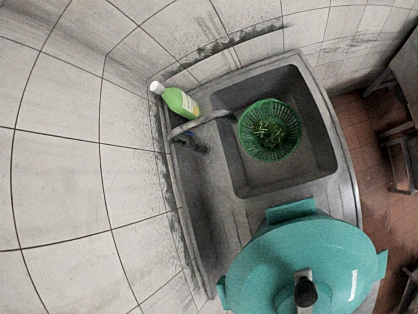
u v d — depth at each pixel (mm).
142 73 514
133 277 272
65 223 193
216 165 612
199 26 381
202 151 604
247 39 463
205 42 450
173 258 412
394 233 709
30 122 166
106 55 374
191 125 358
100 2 205
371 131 934
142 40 375
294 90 677
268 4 321
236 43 477
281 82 655
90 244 222
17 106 137
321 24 383
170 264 391
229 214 573
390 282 569
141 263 310
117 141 370
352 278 161
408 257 531
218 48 488
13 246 85
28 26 118
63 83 240
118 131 381
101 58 356
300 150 715
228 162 619
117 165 352
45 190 176
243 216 552
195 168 642
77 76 278
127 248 295
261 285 230
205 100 657
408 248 565
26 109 157
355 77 793
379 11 221
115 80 403
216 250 578
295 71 550
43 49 178
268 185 731
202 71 598
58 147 219
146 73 521
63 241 176
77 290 150
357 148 990
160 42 404
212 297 435
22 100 147
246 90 680
